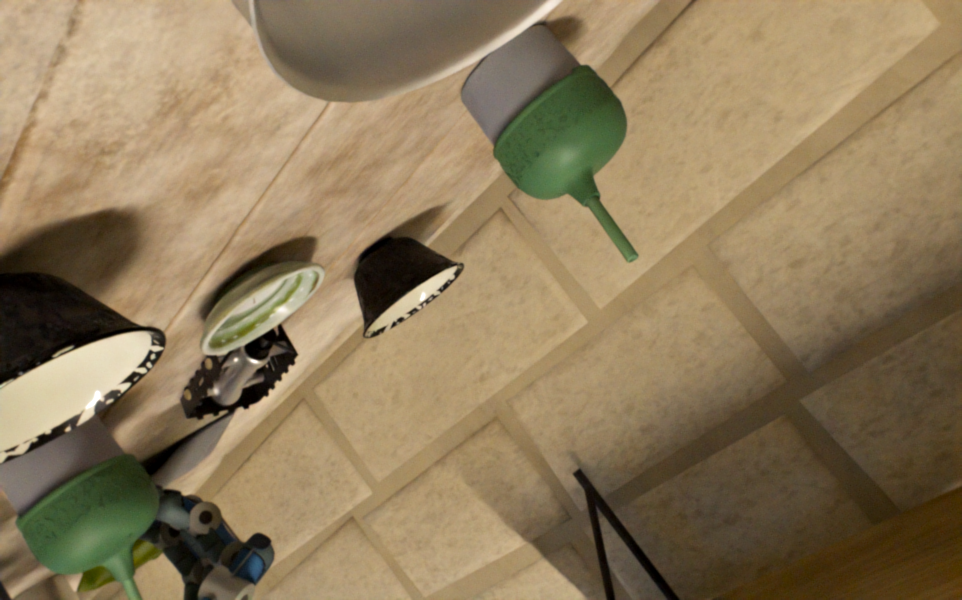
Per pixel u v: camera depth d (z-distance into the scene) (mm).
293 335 765
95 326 320
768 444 686
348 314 839
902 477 639
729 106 629
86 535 508
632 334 726
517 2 341
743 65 615
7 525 674
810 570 651
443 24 335
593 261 725
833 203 610
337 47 301
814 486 676
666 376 720
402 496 931
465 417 854
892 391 625
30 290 325
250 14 212
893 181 584
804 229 626
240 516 1101
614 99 491
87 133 301
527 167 489
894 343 617
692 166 656
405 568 962
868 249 606
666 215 679
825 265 625
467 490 876
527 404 806
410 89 319
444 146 585
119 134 314
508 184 752
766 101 614
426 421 881
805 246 629
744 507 714
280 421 1009
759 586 691
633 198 689
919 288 595
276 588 1104
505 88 486
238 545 641
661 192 676
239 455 1070
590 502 762
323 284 684
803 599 615
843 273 620
